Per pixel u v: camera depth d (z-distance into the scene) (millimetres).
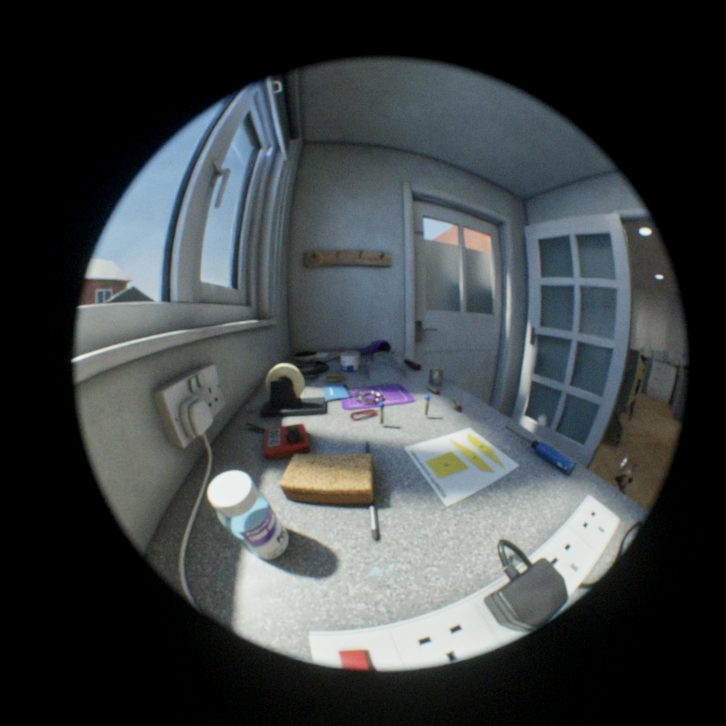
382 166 889
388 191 956
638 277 1210
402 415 404
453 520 160
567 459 180
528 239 1159
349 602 75
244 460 238
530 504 152
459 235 1226
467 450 277
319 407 408
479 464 242
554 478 176
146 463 97
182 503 120
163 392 140
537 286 1215
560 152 374
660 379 1084
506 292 1395
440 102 360
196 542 83
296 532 142
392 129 646
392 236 1049
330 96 323
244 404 426
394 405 451
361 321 1139
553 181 711
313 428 350
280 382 387
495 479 208
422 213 1115
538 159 563
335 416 399
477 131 535
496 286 1399
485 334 1477
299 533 142
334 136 685
